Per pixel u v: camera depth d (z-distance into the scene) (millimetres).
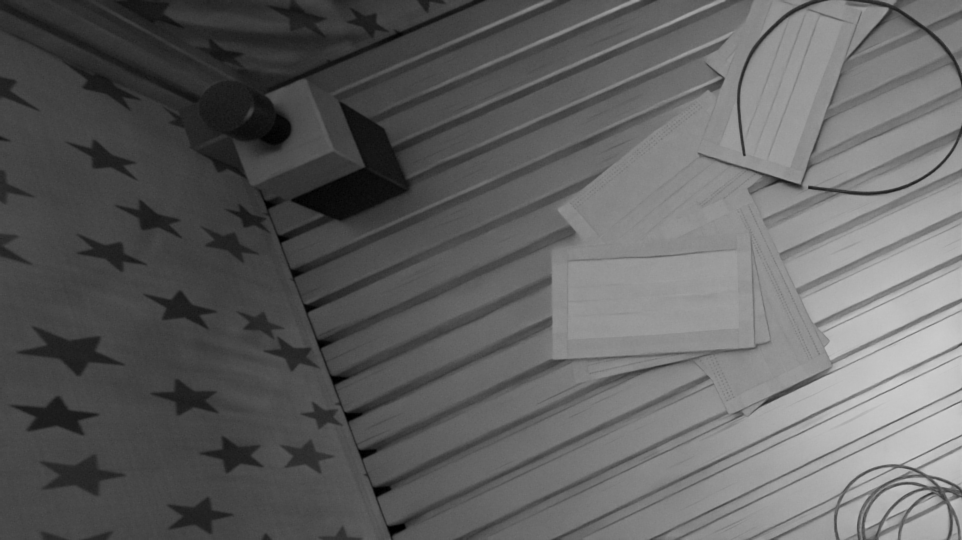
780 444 350
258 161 316
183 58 333
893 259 364
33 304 237
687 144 370
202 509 260
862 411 352
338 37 370
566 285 348
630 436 351
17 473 210
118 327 262
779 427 351
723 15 385
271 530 283
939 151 372
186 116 339
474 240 366
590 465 349
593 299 348
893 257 364
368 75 380
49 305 242
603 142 374
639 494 346
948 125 374
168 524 245
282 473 301
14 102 264
